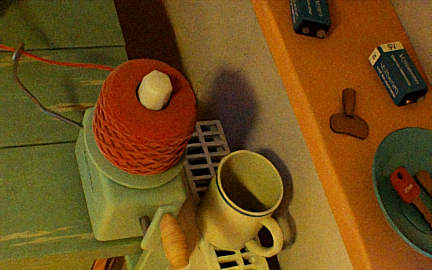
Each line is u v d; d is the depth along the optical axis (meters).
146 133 0.677
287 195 0.886
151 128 0.680
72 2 0.929
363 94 0.609
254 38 0.932
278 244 0.811
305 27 0.611
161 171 0.724
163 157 0.705
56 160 0.805
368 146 0.581
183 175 0.905
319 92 0.594
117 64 0.900
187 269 0.926
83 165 0.781
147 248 0.737
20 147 0.799
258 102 0.935
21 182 0.778
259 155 0.840
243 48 0.960
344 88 0.606
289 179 0.880
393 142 0.565
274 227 0.809
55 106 0.841
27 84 0.844
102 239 0.763
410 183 0.555
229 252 0.926
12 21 0.884
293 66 0.601
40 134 0.815
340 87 0.605
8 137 0.800
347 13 0.656
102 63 0.894
